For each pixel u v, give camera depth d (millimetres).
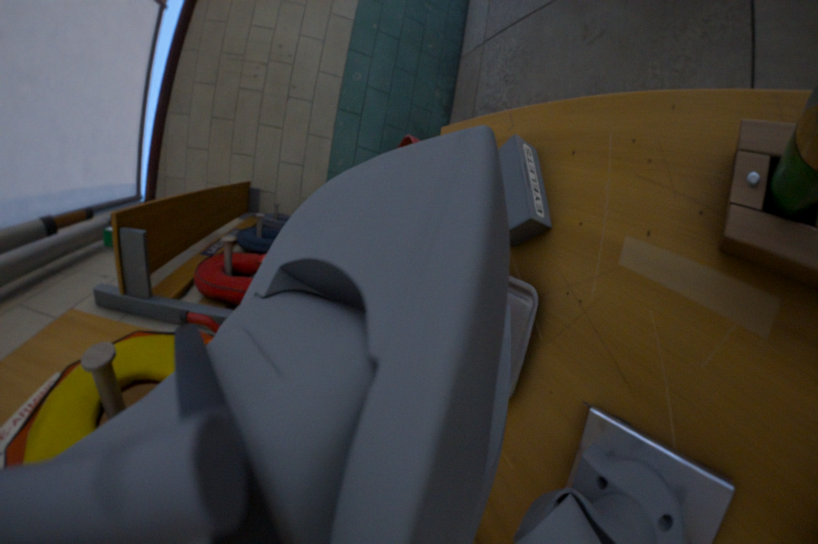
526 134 291
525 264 286
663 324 119
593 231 194
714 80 280
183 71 1220
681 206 108
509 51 1305
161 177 1362
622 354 152
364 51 1683
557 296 234
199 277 601
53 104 394
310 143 1759
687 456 79
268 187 1735
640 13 482
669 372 108
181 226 736
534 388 247
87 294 389
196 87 1302
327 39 1562
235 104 1464
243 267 802
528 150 262
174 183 1422
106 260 561
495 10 1424
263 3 1303
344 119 1795
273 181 1737
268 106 1564
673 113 107
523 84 1199
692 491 65
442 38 1838
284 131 1663
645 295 138
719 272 78
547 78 1019
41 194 424
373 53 1709
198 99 1335
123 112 931
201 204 892
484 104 1583
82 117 599
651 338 128
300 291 72
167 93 1218
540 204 245
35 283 268
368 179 64
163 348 281
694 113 90
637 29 511
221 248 980
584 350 192
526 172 246
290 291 68
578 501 114
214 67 1315
